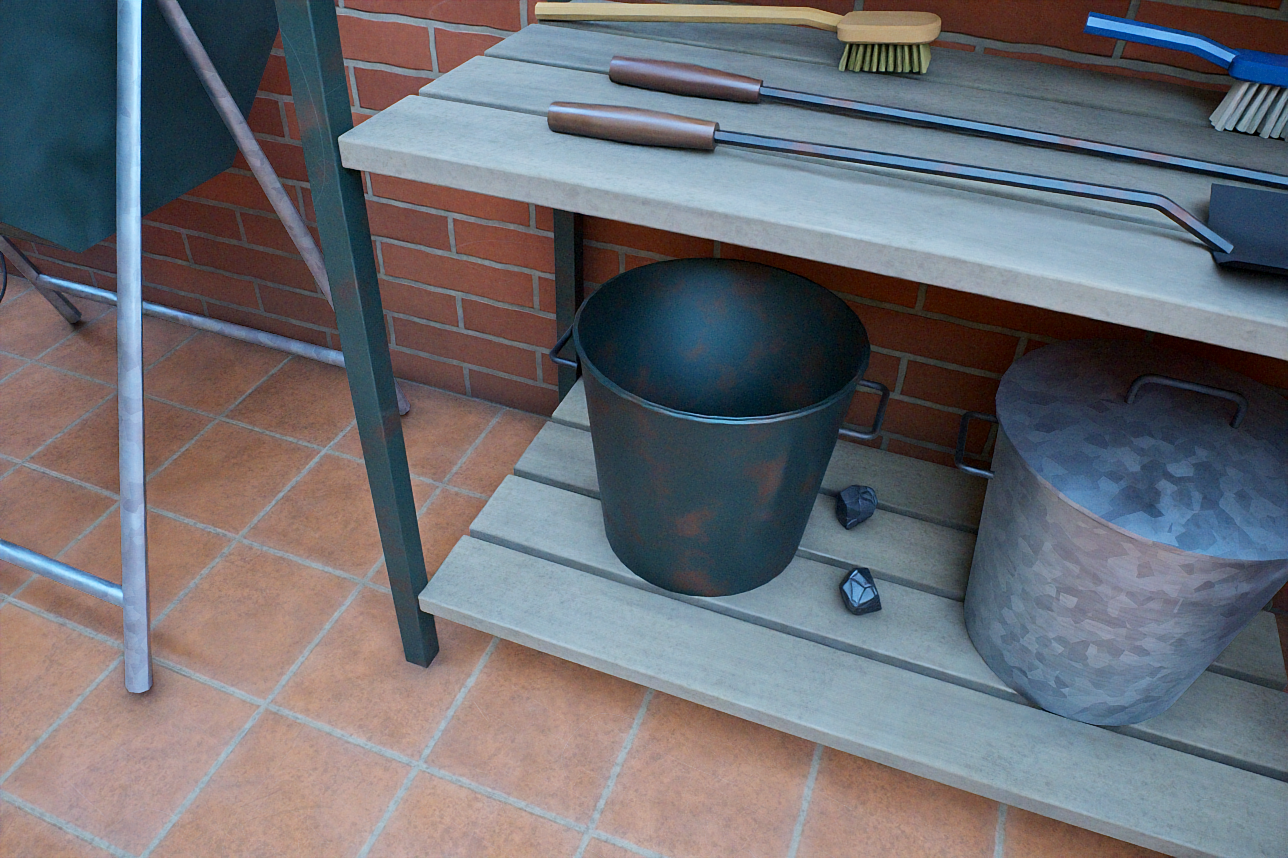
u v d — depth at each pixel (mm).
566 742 1025
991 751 890
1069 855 937
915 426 1240
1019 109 794
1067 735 906
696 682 944
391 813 952
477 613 1004
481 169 668
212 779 973
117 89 839
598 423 946
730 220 622
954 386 1184
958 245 591
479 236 1313
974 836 951
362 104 1253
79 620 1129
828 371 1039
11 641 1100
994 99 811
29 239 901
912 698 936
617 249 1245
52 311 1671
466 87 789
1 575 1180
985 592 940
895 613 1022
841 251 606
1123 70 909
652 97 783
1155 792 859
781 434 865
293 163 1356
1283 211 611
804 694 936
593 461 1205
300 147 1334
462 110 746
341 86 689
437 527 1277
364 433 881
